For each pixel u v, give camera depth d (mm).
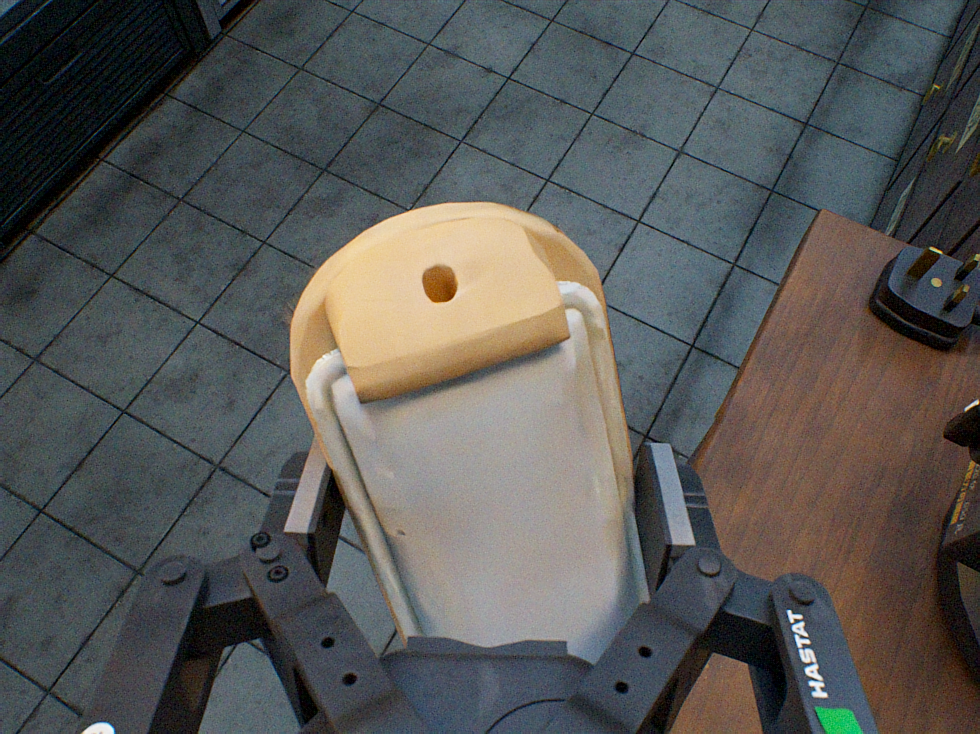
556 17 1754
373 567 205
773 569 387
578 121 1627
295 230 1502
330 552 190
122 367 1375
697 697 361
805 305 451
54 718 1137
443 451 169
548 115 1633
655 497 185
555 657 148
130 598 1210
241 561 163
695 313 1438
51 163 1446
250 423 1334
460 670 145
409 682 143
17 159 1373
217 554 1240
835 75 1693
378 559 197
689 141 1609
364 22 1739
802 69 1699
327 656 140
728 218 1529
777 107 1652
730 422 419
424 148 1591
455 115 1629
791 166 1586
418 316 159
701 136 1616
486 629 191
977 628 346
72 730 1131
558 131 1615
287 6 1756
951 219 860
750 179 1571
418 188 1549
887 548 392
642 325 1426
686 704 360
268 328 1412
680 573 164
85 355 1383
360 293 160
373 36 1721
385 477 176
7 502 1270
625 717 132
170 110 1623
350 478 185
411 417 166
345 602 1212
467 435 169
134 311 1422
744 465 409
